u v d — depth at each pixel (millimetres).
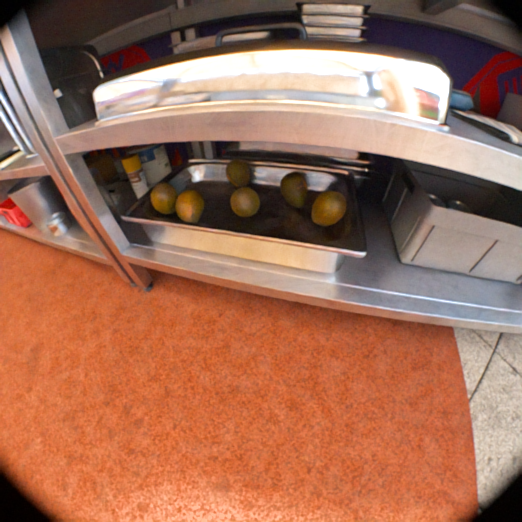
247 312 594
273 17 509
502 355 416
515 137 165
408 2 316
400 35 446
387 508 242
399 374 438
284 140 210
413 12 329
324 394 428
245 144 793
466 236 343
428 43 431
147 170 786
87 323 563
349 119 176
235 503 277
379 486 276
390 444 332
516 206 395
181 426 384
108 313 592
